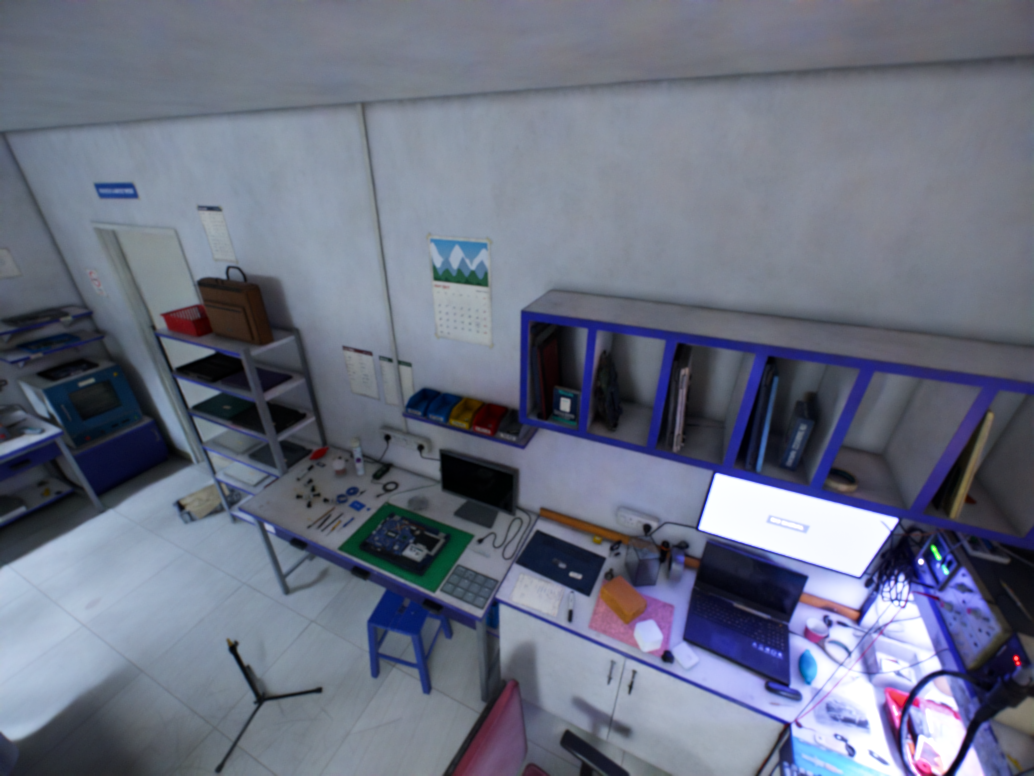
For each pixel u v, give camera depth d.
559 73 1.140
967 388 1.052
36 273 3.154
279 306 2.415
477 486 2.143
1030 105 0.971
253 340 2.268
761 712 1.435
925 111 1.046
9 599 2.641
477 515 2.212
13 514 3.048
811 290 1.308
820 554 1.589
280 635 2.441
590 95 1.334
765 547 1.680
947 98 1.021
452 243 1.768
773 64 1.035
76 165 2.667
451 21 0.717
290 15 0.683
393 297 2.030
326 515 2.233
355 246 1.994
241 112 1.940
